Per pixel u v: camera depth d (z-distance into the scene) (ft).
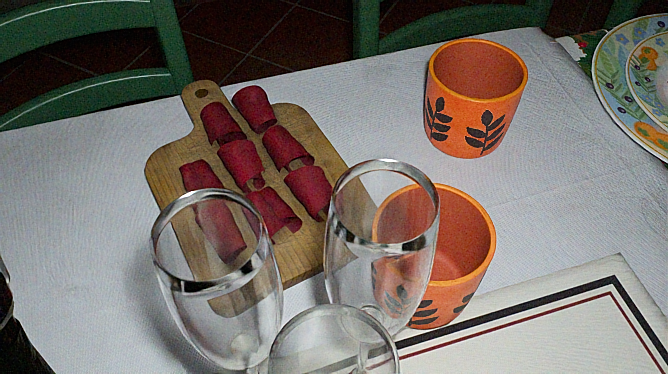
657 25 2.116
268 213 1.535
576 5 6.489
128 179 1.733
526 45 2.125
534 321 1.448
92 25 2.488
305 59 5.881
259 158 1.655
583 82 2.002
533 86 1.988
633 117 1.824
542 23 3.177
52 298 1.486
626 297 1.489
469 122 1.612
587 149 1.808
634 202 1.680
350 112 1.913
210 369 1.372
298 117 1.825
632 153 1.799
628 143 1.825
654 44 2.024
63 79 5.683
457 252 1.485
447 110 1.618
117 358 1.388
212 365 1.378
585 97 1.956
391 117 1.899
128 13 2.506
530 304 1.477
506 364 1.379
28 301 1.480
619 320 1.449
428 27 2.997
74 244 1.589
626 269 1.540
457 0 6.536
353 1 2.725
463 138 1.672
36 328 1.434
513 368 1.373
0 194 1.696
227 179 1.667
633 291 1.499
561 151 1.804
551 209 1.668
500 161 1.782
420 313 1.313
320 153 1.731
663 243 1.592
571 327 1.438
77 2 2.391
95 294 1.494
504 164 1.775
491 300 1.484
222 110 1.767
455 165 1.771
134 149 1.808
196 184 1.596
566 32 6.179
